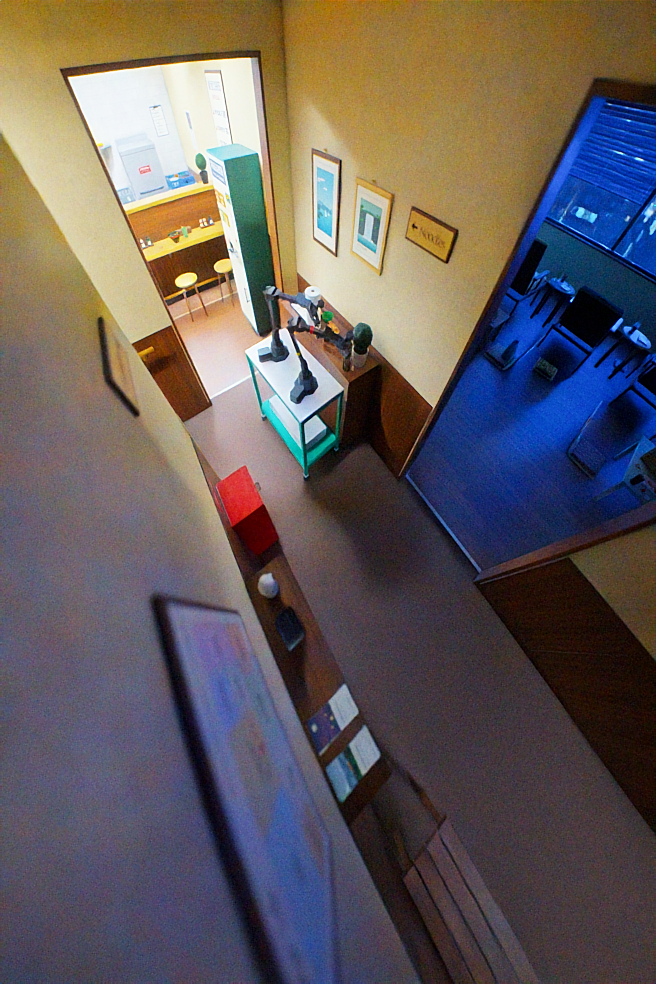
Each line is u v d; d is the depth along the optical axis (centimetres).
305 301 157.8
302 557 205.0
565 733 151.9
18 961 10.1
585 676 133.7
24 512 22.1
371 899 60.5
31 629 18.2
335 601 190.5
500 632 181.3
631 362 341.3
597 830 128.5
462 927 90.2
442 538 214.1
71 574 24.9
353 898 50.8
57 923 11.6
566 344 351.4
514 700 161.7
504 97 70.8
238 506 150.7
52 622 20.4
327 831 58.6
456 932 89.6
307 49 121.3
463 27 70.4
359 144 123.6
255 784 36.9
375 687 166.0
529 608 154.7
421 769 146.0
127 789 19.6
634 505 231.1
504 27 63.3
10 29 82.2
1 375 25.5
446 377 142.1
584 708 142.5
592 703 135.5
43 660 18.1
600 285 368.2
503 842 128.8
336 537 213.1
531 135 69.9
